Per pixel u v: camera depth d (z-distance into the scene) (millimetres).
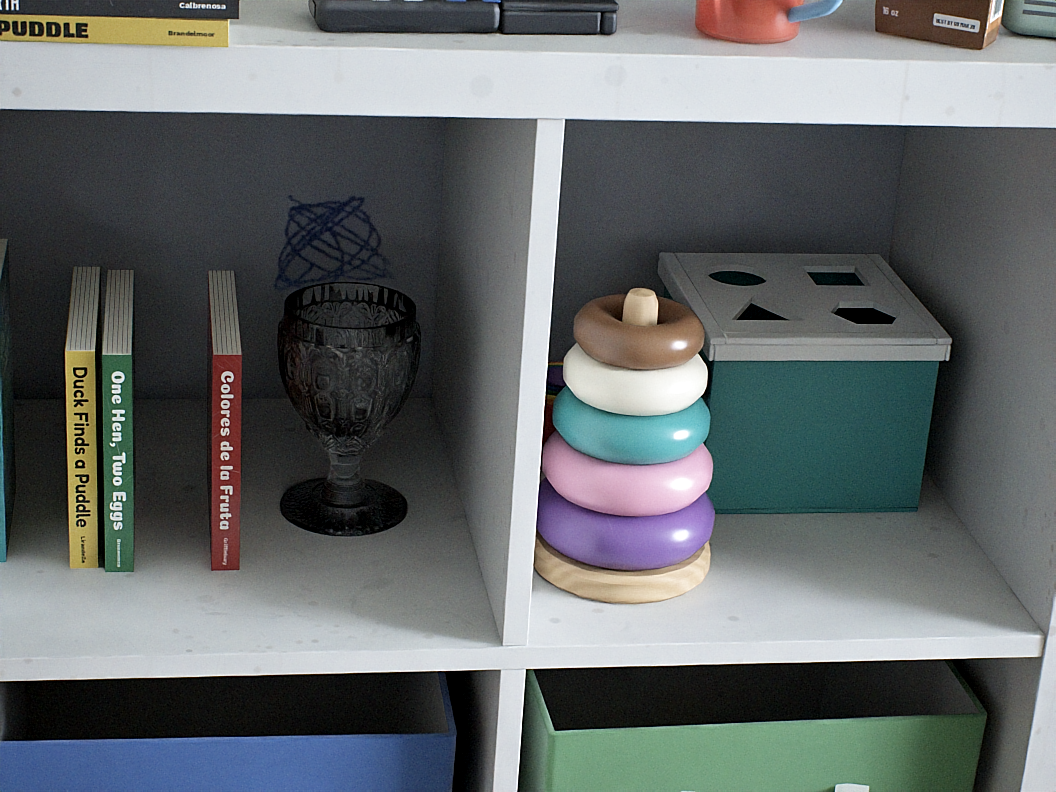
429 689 1532
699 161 1678
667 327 1376
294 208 1643
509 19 1232
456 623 1381
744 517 1546
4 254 1418
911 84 1248
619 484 1389
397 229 1662
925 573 1485
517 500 1319
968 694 1503
